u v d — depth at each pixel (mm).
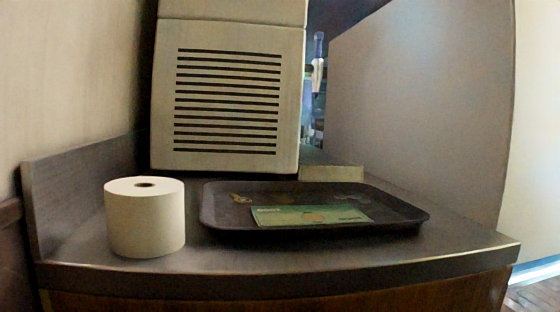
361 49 1144
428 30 711
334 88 1463
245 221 372
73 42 302
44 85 252
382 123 970
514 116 465
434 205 492
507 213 490
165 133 581
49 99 264
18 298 199
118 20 440
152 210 258
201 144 597
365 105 1105
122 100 504
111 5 401
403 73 841
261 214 394
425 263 292
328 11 4187
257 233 321
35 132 242
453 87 625
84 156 322
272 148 624
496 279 321
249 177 643
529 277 553
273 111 613
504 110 479
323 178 663
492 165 507
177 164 593
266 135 617
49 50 253
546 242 526
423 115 743
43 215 230
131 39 521
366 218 396
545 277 565
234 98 597
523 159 481
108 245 275
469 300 316
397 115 875
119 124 496
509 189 483
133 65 551
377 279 283
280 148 627
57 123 284
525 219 502
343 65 1343
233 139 608
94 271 232
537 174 493
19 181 217
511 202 488
